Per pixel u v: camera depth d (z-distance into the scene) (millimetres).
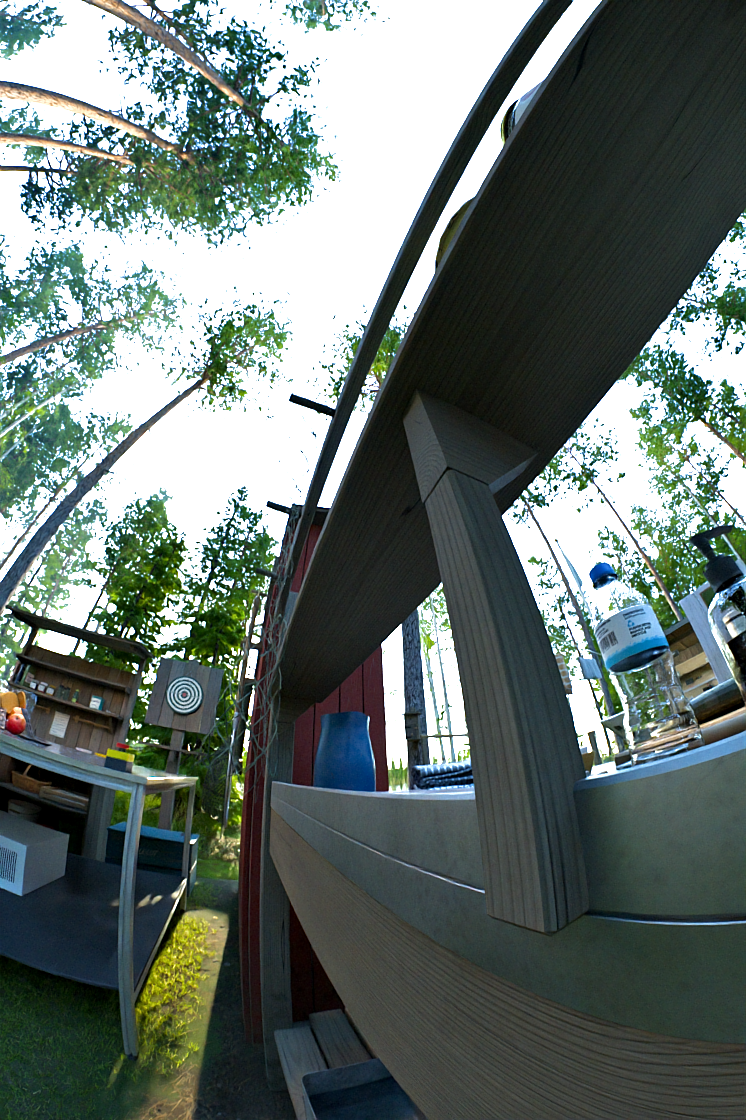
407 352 174
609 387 180
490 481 141
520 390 192
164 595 5869
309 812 282
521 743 64
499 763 68
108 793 1516
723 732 167
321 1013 346
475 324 156
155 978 444
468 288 138
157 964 524
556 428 214
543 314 146
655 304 122
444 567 117
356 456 241
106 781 558
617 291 123
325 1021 318
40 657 1837
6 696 688
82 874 742
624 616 211
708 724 217
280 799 493
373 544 325
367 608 428
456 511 116
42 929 295
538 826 52
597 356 162
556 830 51
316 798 267
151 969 480
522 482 261
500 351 170
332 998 425
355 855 158
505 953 50
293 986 425
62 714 1719
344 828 185
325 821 227
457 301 145
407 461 245
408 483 263
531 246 112
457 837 89
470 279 134
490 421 214
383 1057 56
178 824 2352
